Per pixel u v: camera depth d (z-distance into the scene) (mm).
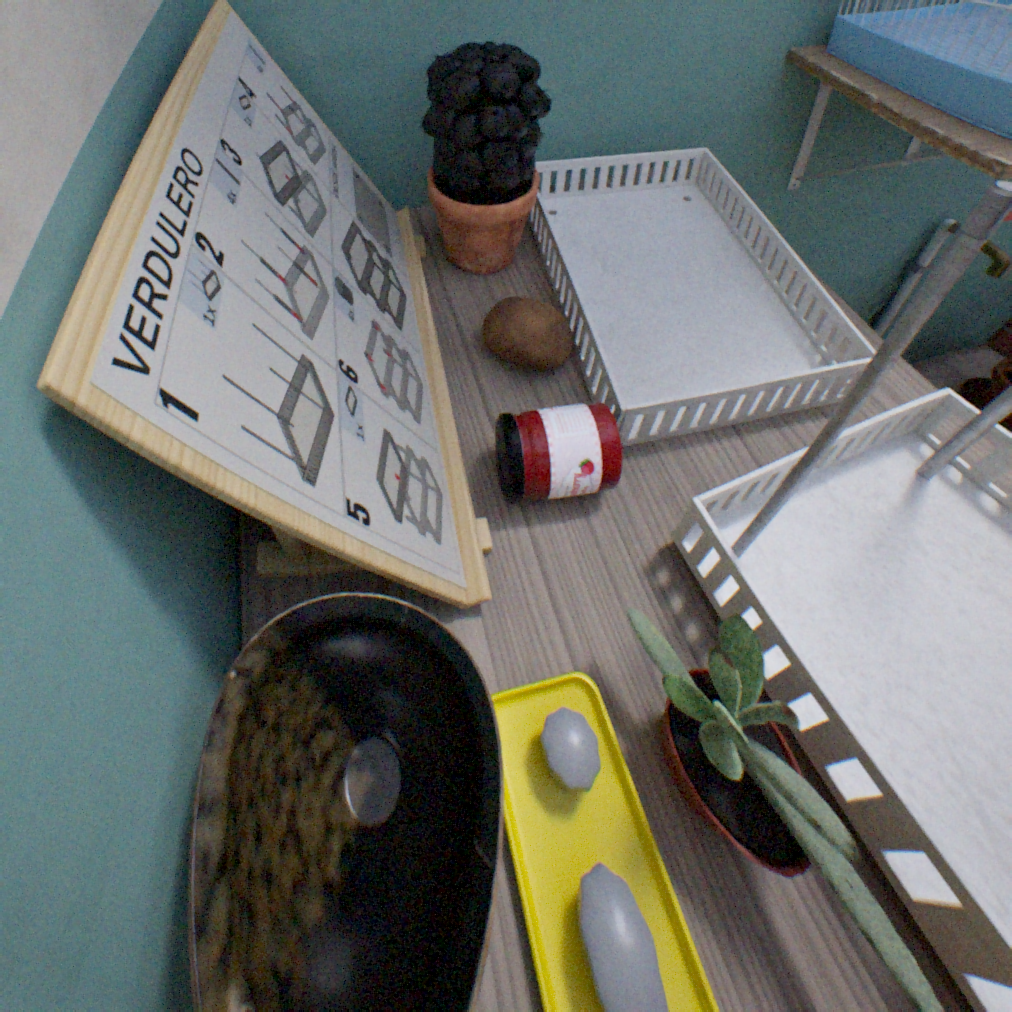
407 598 344
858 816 241
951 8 660
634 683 292
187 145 331
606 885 222
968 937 214
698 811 245
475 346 526
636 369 482
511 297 517
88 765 164
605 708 276
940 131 495
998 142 472
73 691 161
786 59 690
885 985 231
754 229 573
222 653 297
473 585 332
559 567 353
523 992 226
